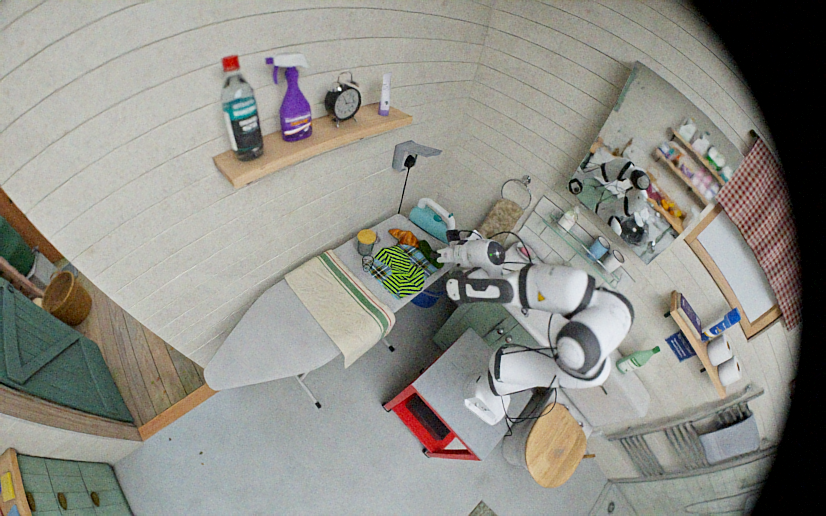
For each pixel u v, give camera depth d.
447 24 0.630
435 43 0.684
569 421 1.128
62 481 0.816
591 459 1.350
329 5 0.438
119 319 1.934
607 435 1.184
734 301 0.348
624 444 0.994
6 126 0.209
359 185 1.076
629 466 1.039
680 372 0.651
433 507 1.325
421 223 1.221
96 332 1.865
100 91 0.316
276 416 1.619
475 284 0.663
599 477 1.265
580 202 0.823
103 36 0.239
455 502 1.331
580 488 1.254
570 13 0.415
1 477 0.491
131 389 1.650
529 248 1.211
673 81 0.269
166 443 1.484
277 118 0.637
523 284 0.535
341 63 0.600
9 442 0.582
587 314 0.391
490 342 1.297
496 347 1.274
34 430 0.681
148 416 1.565
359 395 1.693
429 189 1.477
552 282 0.458
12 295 0.925
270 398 1.676
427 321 1.956
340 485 1.413
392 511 1.326
